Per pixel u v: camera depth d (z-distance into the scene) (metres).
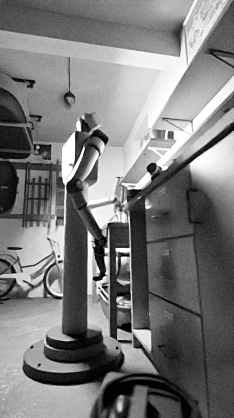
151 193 1.077
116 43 1.738
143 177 2.700
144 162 2.260
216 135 0.575
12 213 3.320
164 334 0.896
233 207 0.525
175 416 0.387
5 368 1.171
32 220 3.288
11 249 2.950
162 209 0.942
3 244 3.221
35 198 3.351
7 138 2.537
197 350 0.664
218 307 0.570
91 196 3.578
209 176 0.620
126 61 1.852
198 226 0.672
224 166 0.559
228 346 0.532
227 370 0.533
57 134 3.403
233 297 0.519
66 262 1.328
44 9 1.668
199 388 0.650
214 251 0.591
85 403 0.887
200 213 0.663
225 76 1.210
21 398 0.924
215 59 1.102
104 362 1.122
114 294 1.550
